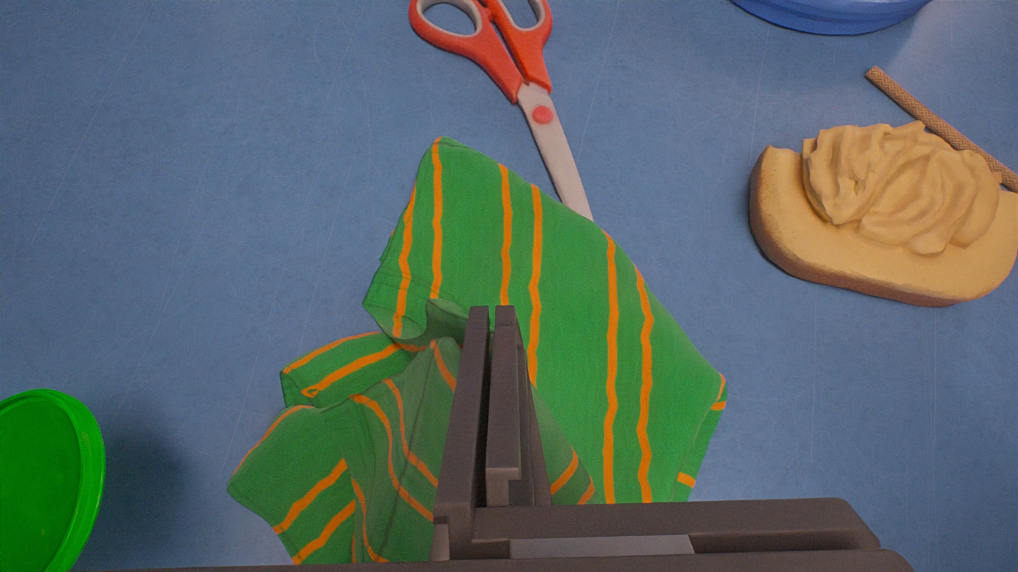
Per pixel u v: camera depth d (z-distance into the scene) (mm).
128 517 270
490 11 374
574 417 277
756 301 323
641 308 291
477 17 370
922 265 300
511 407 107
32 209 321
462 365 124
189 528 270
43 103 345
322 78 361
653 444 263
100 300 305
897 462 297
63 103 345
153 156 336
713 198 345
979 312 328
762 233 320
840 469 294
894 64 387
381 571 74
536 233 312
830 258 302
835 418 303
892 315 325
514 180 324
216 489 276
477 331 142
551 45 379
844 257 301
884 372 313
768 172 320
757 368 310
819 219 306
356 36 373
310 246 322
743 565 73
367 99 357
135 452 280
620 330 286
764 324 319
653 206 341
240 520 272
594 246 307
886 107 375
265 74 360
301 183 335
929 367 315
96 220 321
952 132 361
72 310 303
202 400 290
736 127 363
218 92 353
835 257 301
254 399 292
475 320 149
